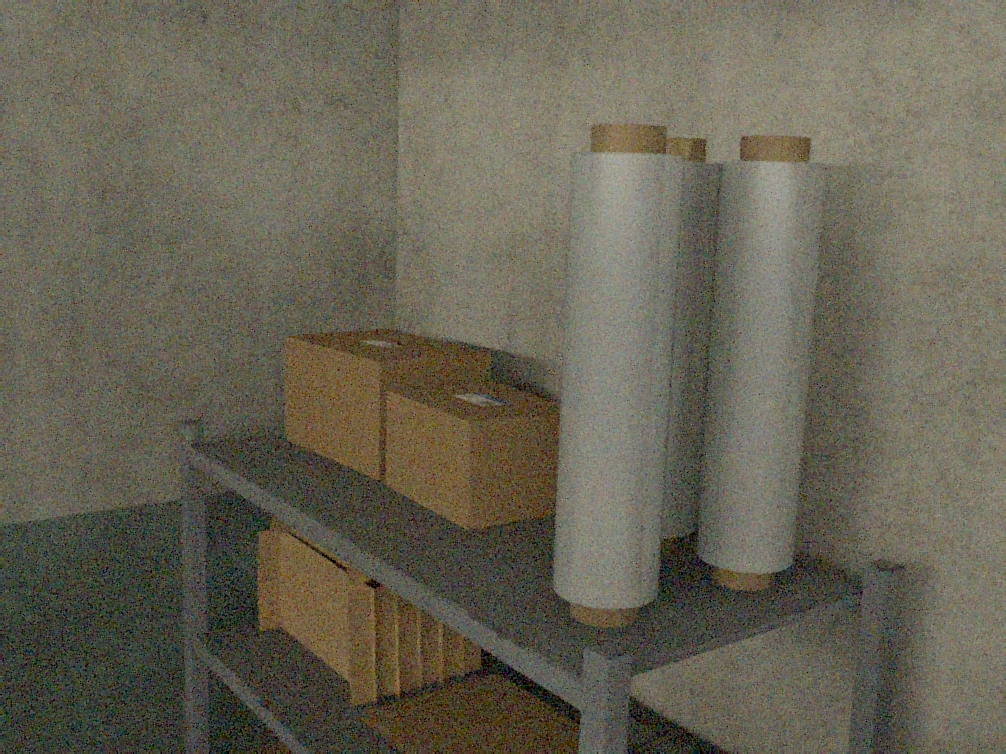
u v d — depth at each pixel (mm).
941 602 1391
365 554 1438
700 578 1383
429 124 2284
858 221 1447
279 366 2311
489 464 1545
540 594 1311
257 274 2247
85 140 2002
